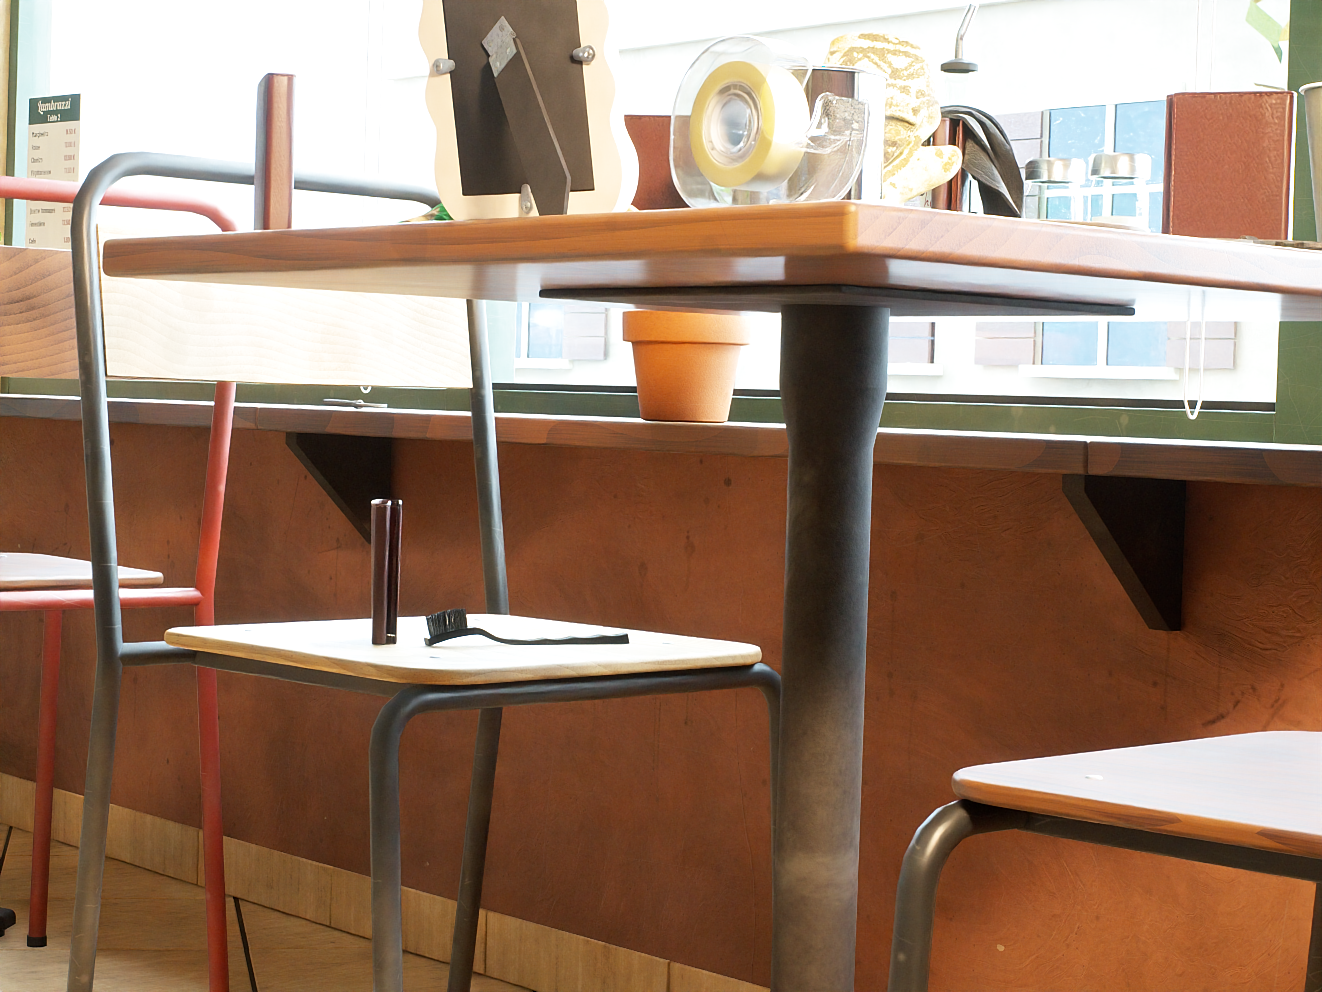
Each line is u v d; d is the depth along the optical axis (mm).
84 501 3611
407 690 1832
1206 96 1654
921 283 1493
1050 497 2286
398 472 3037
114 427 3547
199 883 3371
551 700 1924
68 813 3640
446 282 1678
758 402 2752
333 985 2840
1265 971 2112
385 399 3272
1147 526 2134
